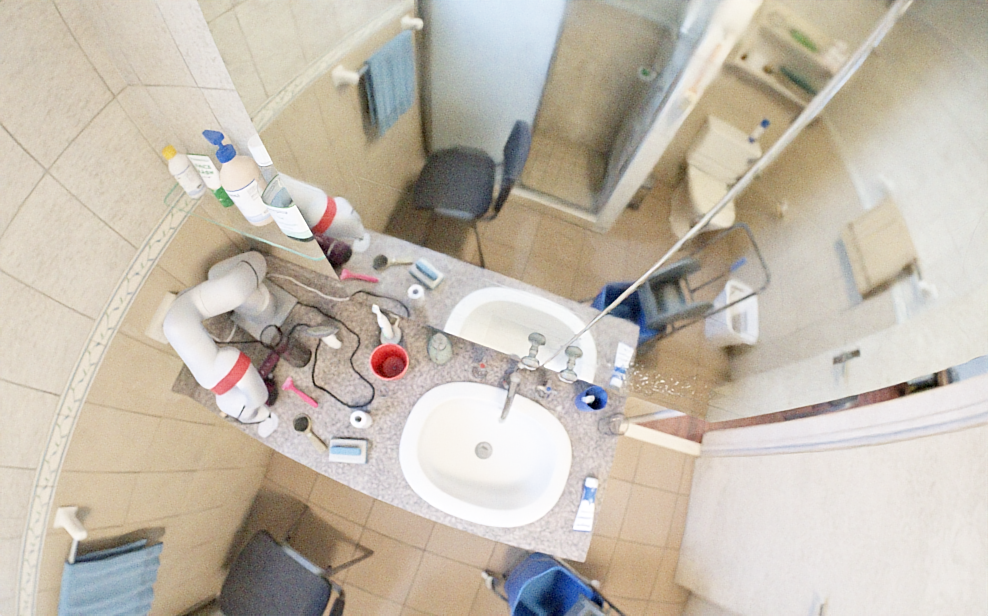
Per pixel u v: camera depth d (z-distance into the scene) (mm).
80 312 466
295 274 1048
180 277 752
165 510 815
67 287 421
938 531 369
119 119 420
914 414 621
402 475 885
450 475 1007
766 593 894
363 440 904
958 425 440
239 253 968
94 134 380
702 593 1228
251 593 934
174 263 717
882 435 728
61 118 297
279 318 1006
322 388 948
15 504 280
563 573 1391
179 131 515
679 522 1623
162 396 772
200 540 1024
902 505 532
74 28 234
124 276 568
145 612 589
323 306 1050
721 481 1480
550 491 896
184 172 519
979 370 1327
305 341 999
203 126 485
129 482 655
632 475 1718
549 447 989
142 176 534
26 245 308
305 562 1005
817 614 630
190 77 372
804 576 773
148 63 348
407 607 1349
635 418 1288
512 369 1037
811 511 889
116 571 510
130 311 609
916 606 313
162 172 584
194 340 551
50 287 380
